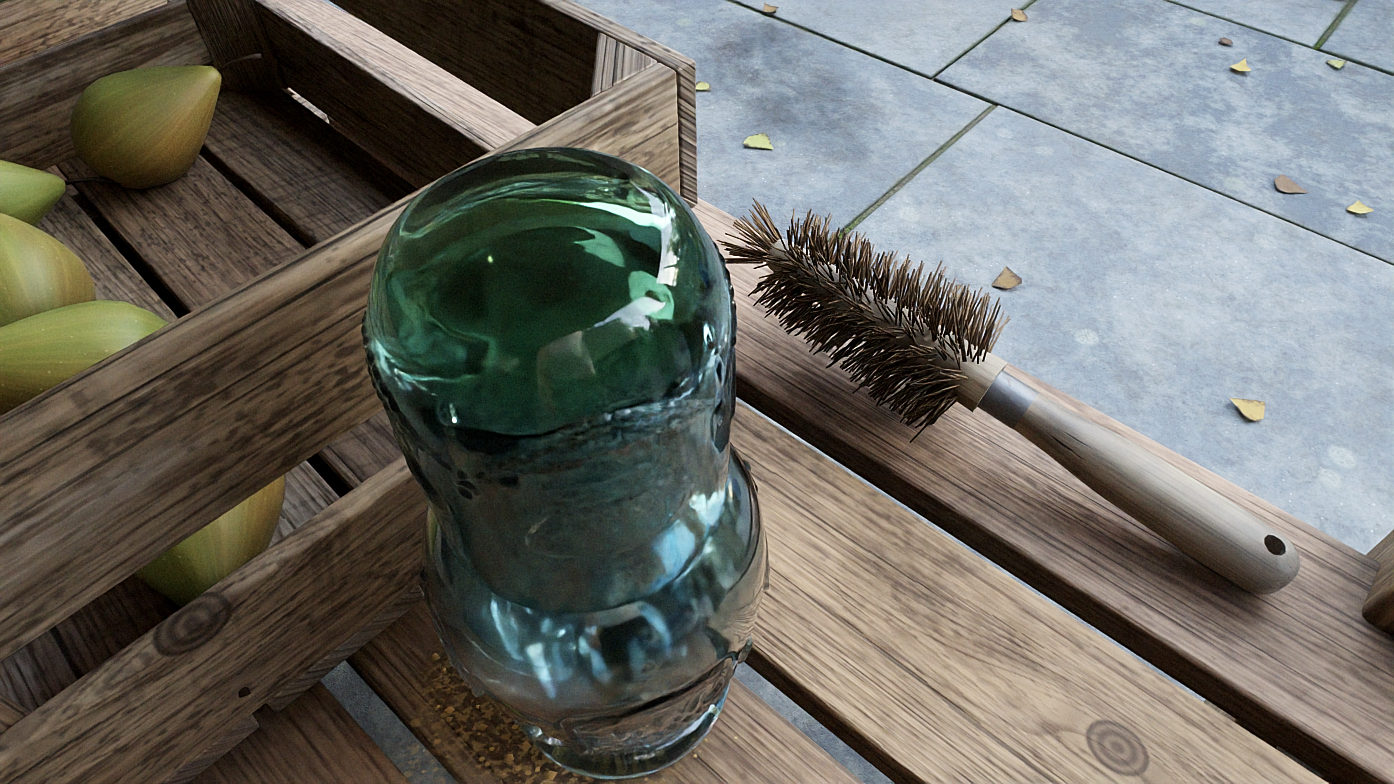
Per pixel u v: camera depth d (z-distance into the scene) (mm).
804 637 349
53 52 484
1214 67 1115
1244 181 960
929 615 354
